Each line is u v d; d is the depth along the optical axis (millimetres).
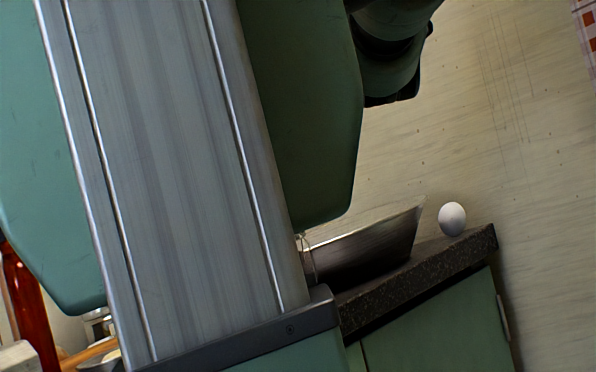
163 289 942
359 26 1356
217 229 943
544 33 2026
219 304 943
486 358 2079
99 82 939
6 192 1043
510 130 2094
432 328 1999
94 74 939
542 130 2058
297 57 1047
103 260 941
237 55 941
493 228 2127
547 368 2126
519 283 2132
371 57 1377
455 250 2049
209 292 943
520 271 2127
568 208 2052
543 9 2020
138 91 940
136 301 942
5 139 1043
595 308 2052
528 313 2131
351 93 1049
